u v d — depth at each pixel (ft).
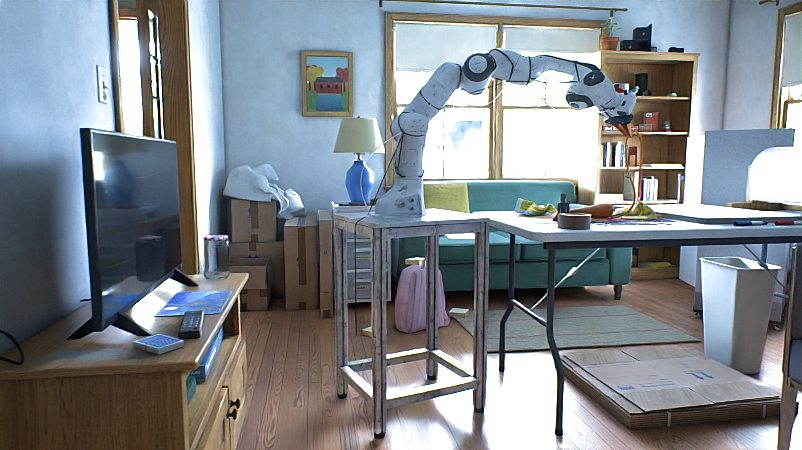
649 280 14.695
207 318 4.700
